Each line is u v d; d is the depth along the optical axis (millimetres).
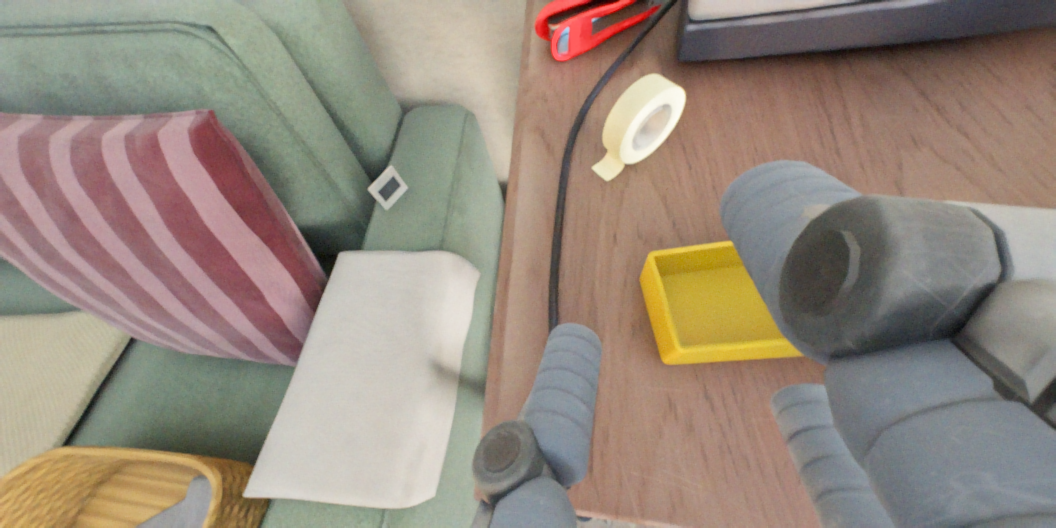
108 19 380
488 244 679
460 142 595
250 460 561
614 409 190
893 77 260
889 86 257
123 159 353
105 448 500
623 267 228
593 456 182
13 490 513
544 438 70
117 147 351
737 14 256
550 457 69
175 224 379
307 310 484
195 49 383
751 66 290
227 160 364
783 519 161
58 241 409
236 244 401
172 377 650
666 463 176
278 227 424
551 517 59
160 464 575
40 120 390
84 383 648
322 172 508
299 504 364
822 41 260
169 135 342
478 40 576
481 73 625
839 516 67
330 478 368
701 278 213
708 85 290
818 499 71
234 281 427
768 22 256
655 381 193
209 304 448
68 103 432
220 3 389
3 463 609
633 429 185
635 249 233
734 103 276
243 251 408
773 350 171
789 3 245
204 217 377
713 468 172
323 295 480
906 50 269
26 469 514
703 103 282
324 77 479
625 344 205
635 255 231
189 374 651
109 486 574
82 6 387
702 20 266
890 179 226
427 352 411
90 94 422
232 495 467
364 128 554
